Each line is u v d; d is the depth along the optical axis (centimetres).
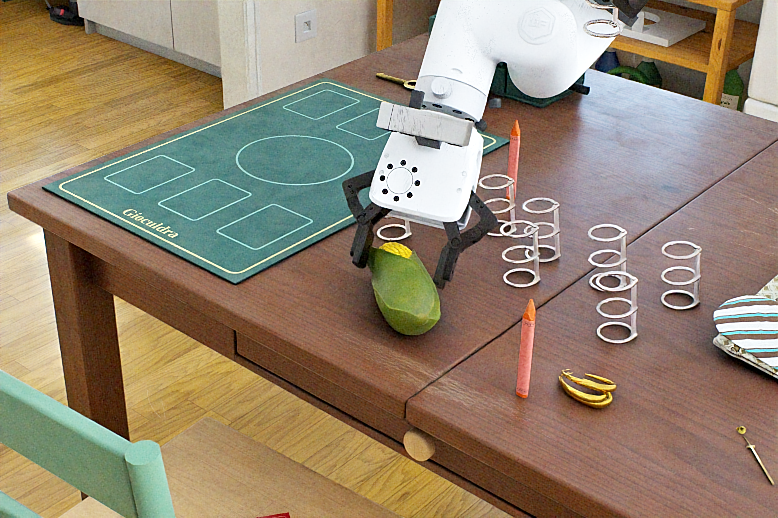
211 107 356.5
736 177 149.1
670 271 122.5
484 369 111.4
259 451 144.8
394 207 119.1
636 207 141.3
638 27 296.0
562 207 140.9
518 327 117.9
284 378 126.4
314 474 141.2
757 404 107.5
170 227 134.0
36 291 262.7
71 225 134.7
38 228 288.1
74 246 141.3
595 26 127.4
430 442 110.6
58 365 238.1
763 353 111.2
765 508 95.3
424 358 112.8
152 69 383.3
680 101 171.0
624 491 96.7
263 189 142.9
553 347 114.9
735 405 107.3
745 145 157.8
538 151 154.8
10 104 355.5
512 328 117.7
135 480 84.3
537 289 124.3
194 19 367.5
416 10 369.1
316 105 166.2
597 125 162.7
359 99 168.5
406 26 367.9
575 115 165.7
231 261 127.6
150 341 246.3
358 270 127.0
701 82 330.5
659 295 123.8
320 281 124.9
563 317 119.6
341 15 342.6
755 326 113.5
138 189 142.2
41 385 232.1
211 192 141.9
